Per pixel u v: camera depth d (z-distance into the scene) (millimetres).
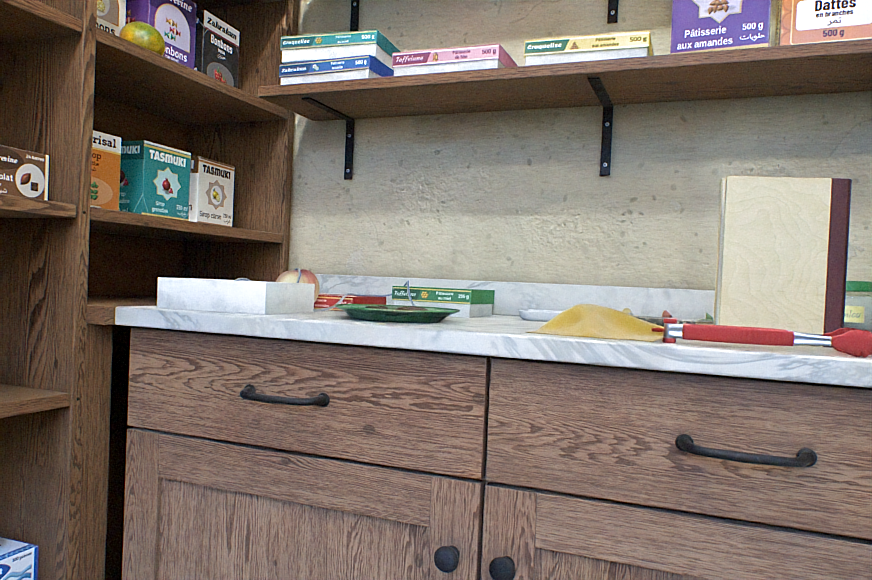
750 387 785
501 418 895
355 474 976
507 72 1218
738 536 791
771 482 778
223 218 1558
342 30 1593
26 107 1130
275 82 1621
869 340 745
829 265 879
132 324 1100
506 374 893
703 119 1304
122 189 1336
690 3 1145
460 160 1486
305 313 1154
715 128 1296
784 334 779
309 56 1399
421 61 1307
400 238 1540
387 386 956
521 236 1436
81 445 1116
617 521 841
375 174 1562
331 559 999
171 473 1099
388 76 1306
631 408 834
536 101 1357
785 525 773
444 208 1500
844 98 1218
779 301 886
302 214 1635
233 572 1064
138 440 1124
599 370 848
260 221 1638
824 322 881
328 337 966
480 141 1469
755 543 784
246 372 1044
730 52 1083
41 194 1075
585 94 1293
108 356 1160
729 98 1278
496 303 1434
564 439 865
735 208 890
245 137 1654
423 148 1518
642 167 1346
